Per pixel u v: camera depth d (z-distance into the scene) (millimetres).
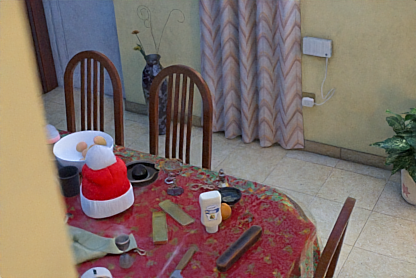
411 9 3288
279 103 3926
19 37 85
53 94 4946
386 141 3247
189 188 2370
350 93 3689
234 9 3754
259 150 4061
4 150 86
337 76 3679
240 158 3987
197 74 2665
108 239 2094
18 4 83
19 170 90
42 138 93
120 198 2199
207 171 2461
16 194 90
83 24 4673
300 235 2096
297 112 3894
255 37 3794
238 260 2008
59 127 4463
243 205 2262
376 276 3003
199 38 4030
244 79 3880
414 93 3496
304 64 3748
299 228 2126
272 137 4058
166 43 4179
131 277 1963
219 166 3917
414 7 3276
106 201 2182
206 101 2665
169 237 2125
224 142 4171
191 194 2339
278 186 3697
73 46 4829
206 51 3948
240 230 2140
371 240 3234
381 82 3562
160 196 2338
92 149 2180
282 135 3991
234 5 3742
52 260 101
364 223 3357
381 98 3607
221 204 2187
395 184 3658
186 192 2352
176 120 2780
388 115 3636
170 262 2015
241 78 3891
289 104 3847
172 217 2215
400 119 3333
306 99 3787
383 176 3736
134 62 4394
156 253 2057
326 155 3960
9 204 89
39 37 4768
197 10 3938
